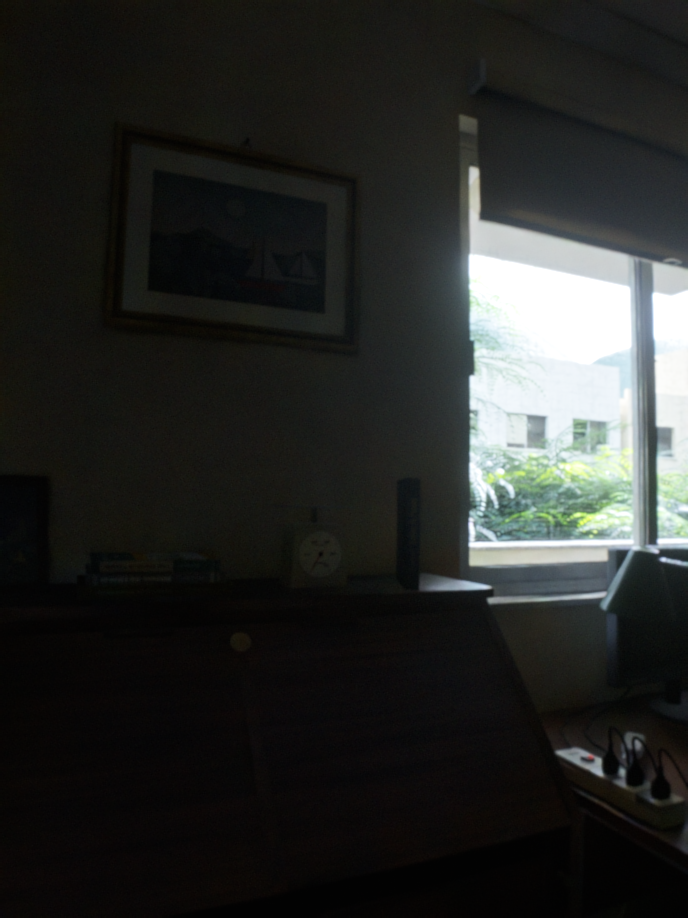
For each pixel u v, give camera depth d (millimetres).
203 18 1262
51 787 732
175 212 1213
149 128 1188
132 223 1179
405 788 863
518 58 1578
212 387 1234
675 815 932
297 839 775
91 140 1167
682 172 1774
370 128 1399
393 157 1418
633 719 1422
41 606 863
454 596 1116
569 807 912
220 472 1232
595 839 1324
